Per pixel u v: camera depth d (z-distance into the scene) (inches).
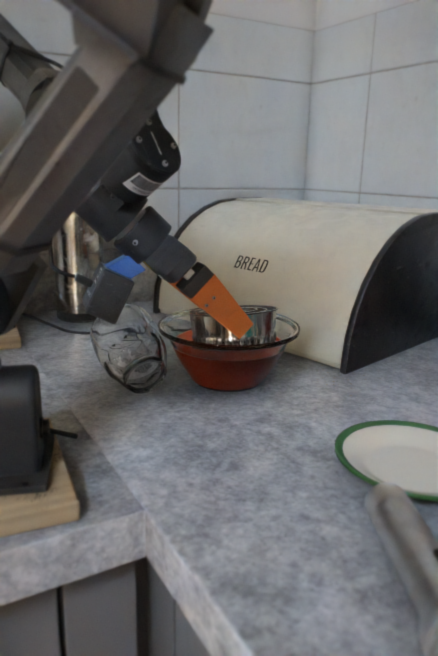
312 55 41.97
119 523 15.28
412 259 28.30
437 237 29.71
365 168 38.76
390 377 26.10
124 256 21.93
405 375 26.40
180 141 38.48
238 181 41.52
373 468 17.66
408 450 18.85
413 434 19.50
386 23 35.71
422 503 16.21
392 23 35.30
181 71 11.67
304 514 15.56
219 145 40.01
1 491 14.94
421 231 28.32
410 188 35.60
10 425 15.20
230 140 40.35
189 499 16.14
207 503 15.97
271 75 40.67
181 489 16.63
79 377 25.21
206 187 40.34
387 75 36.14
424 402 23.34
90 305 20.80
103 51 10.75
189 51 11.28
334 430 20.64
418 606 11.29
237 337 22.11
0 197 12.33
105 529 15.10
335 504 16.06
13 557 13.95
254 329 22.23
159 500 16.06
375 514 14.28
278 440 19.78
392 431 19.64
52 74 21.13
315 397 23.60
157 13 9.97
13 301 15.58
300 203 35.04
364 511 15.76
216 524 15.04
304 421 21.32
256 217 33.83
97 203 20.27
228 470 17.74
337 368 27.12
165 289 35.59
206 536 14.54
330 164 41.78
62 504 14.71
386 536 13.39
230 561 13.63
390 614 12.11
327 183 42.31
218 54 38.26
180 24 10.55
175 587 14.21
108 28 10.41
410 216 29.11
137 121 12.08
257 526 14.99
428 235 28.94
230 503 15.99
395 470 17.57
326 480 17.30
